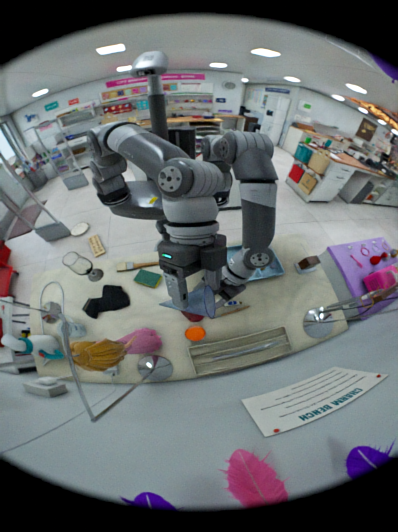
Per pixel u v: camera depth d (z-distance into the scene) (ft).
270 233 1.033
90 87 3.478
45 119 4.500
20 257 5.231
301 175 6.307
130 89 4.530
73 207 6.624
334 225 6.202
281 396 0.649
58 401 0.648
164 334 1.661
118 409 0.693
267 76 3.701
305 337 1.612
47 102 3.242
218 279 1.026
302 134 8.057
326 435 0.177
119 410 0.678
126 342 0.993
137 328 1.684
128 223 5.991
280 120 8.349
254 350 1.560
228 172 1.604
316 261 1.869
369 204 7.473
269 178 0.815
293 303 1.832
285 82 4.236
